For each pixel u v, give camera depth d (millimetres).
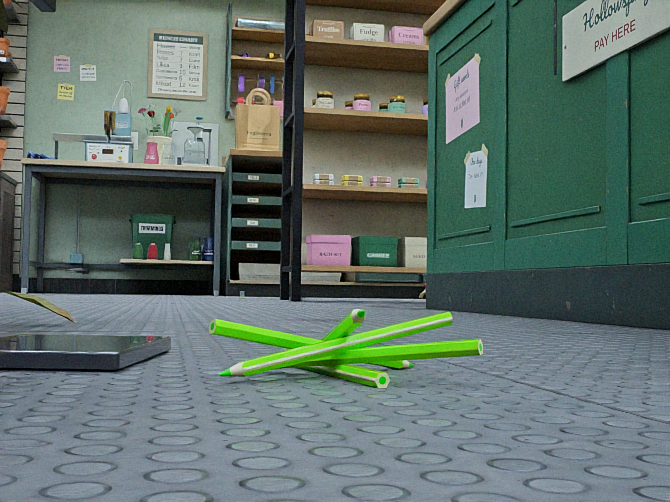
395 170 3968
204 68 5559
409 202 3976
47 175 5198
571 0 1657
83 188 5371
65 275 5324
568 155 1654
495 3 2032
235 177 4875
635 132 1417
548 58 1753
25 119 5315
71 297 3621
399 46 3611
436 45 2484
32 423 342
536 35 1813
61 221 5333
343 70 3936
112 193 5407
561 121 1687
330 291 5024
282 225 3811
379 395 449
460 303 2223
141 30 5491
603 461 283
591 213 1558
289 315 1714
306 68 3900
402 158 3978
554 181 1711
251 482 245
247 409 390
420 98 4010
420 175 3993
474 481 250
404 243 3668
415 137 3996
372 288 5080
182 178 5244
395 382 513
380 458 282
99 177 5257
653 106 1366
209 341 868
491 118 2058
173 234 5477
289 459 278
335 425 349
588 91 1580
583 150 1594
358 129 3871
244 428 338
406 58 3769
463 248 2215
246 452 289
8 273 5089
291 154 3835
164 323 1265
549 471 266
